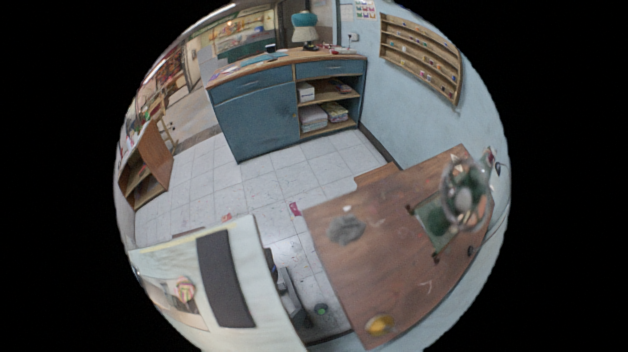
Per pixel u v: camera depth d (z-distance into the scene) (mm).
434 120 830
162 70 2694
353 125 1744
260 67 933
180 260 347
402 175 502
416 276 323
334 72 1174
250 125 1277
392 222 416
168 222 1196
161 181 1288
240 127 1249
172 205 1309
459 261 311
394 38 707
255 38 3102
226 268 345
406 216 422
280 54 1120
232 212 1280
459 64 302
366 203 452
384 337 232
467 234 356
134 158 1145
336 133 1774
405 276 329
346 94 1446
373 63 1114
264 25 4099
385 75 1070
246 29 3968
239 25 2441
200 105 2553
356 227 395
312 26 1284
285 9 2141
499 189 355
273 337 253
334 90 1497
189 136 1955
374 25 768
